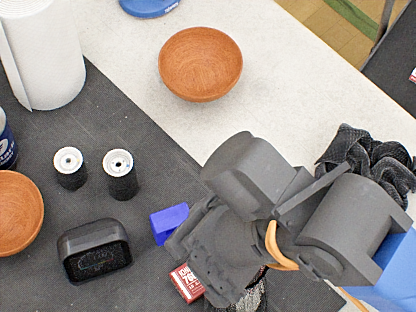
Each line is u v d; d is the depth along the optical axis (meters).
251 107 1.259
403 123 1.247
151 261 1.150
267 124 1.247
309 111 1.256
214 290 0.828
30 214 1.163
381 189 0.690
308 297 1.127
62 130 1.239
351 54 2.184
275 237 0.748
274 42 1.310
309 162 1.219
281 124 1.247
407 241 0.695
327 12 2.243
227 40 1.257
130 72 1.287
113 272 1.136
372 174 1.172
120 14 1.335
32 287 1.134
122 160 1.140
